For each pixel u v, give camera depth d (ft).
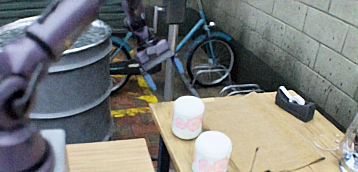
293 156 2.880
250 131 3.202
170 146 2.909
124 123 7.643
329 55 6.115
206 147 2.376
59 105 4.482
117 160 2.531
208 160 2.381
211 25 8.864
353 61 5.502
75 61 4.321
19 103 1.259
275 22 7.821
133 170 2.447
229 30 10.269
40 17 1.379
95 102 4.915
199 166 2.458
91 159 2.505
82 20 1.526
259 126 3.297
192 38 13.550
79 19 1.502
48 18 1.409
